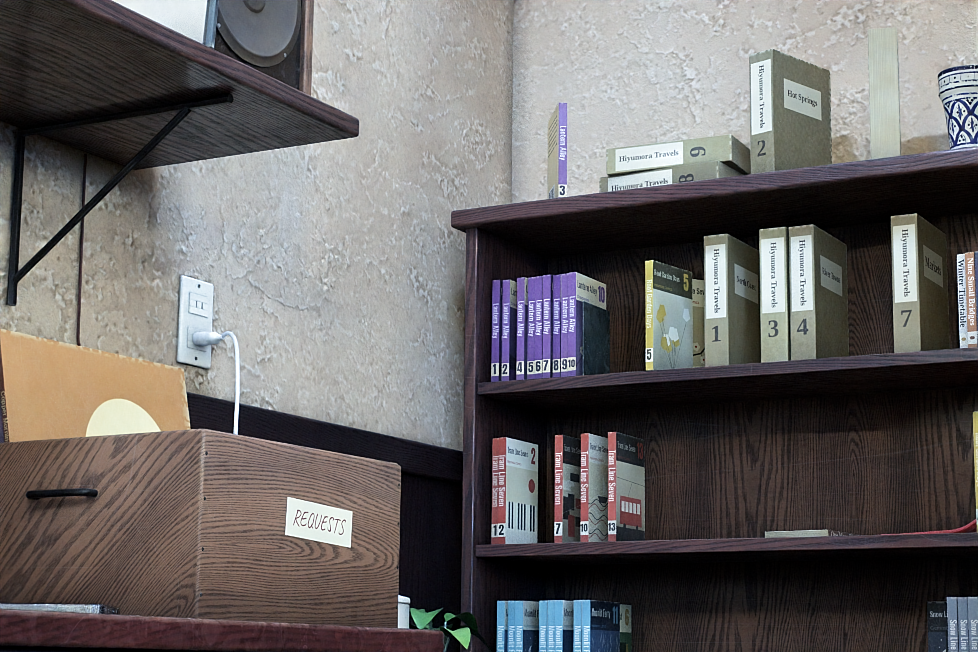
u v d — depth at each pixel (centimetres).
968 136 275.5
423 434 308.0
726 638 305.1
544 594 321.7
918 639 289.9
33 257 223.0
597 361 307.0
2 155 225.6
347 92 295.4
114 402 220.3
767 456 306.8
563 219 304.2
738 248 296.5
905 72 309.5
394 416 300.4
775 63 294.2
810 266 285.4
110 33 193.3
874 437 298.6
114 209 243.2
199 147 235.4
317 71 288.3
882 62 283.3
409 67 313.2
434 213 316.8
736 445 309.7
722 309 291.3
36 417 208.1
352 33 298.1
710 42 327.8
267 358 270.8
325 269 286.0
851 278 304.8
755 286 301.7
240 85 210.1
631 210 297.7
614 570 316.7
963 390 292.9
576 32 341.4
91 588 190.3
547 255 330.7
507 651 299.6
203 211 260.0
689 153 299.8
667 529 313.2
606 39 338.1
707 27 328.6
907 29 310.6
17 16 188.6
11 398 205.5
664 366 294.1
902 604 292.0
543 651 296.5
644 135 331.1
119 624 163.7
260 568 192.1
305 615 198.1
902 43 310.6
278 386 272.7
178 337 252.4
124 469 190.6
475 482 303.4
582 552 292.3
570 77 340.4
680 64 330.0
